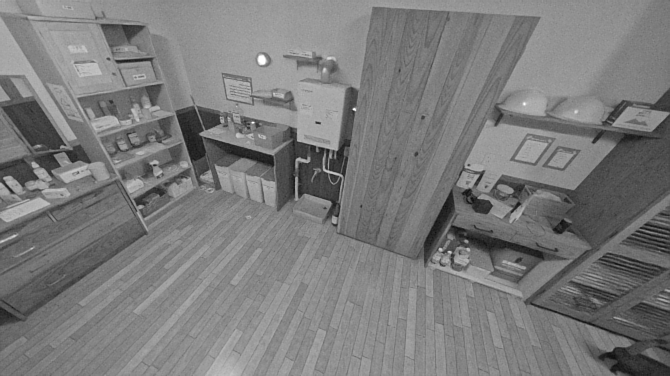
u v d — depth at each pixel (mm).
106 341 1611
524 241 1767
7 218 1491
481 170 2021
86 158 2079
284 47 2171
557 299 1907
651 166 1400
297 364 1584
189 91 2863
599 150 1726
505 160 1993
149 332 1674
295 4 1947
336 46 2003
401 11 1344
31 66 1652
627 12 1348
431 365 1641
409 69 1483
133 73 2010
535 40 1542
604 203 1620
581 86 1579
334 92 1969
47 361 1500
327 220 2787
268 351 1633
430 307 1991
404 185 1945
